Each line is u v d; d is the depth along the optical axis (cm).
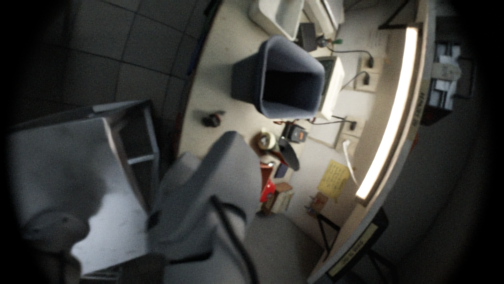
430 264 13.2
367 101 42.1
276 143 37.9
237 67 23.6
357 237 22.6
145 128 77.5
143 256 106.0
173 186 12.1
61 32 25.8
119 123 20.1
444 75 12.7
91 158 14.2
